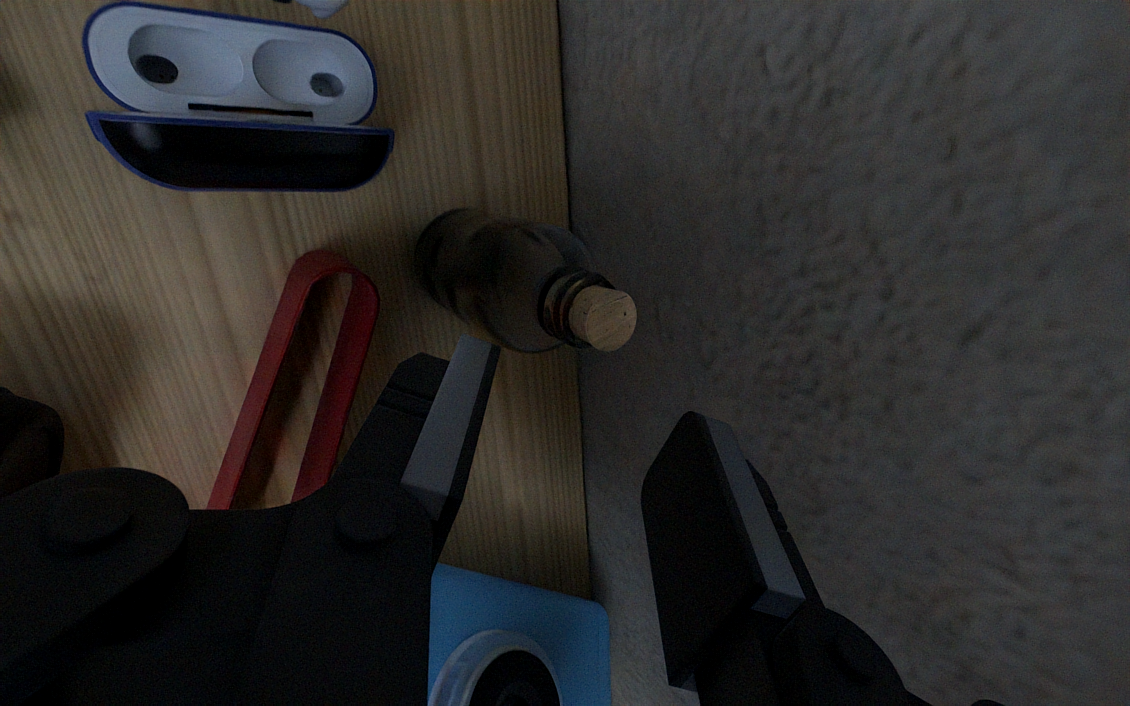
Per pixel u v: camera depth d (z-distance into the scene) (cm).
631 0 17.1
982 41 9.7
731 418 17.8
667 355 19.9
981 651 12.5
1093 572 10.3
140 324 16.2
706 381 18.4
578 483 27.7
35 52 13.4
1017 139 9.7
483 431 23.7
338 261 16.2
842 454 14.4
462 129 19.4
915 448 12.7
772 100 13.7
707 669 6.6
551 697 20.9
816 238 13.5
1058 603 10.9
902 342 12.3
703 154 16.1
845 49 11.8
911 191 11.4
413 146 18.7
